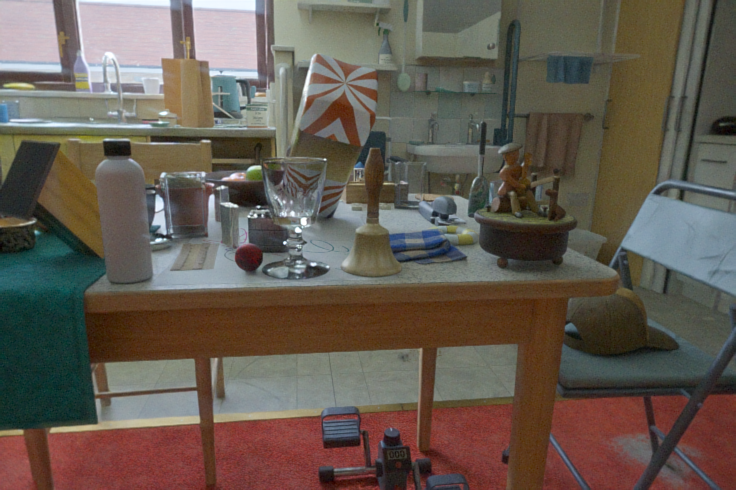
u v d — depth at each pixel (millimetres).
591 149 3308
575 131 3167
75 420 585
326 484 1328
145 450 1447
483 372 1937
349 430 1140
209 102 2440
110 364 1938
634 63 2958
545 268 695
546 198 3348
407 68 3005
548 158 3201
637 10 2925
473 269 683
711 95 2611
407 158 3146
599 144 3301
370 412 1655
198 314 647
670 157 2731
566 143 3160
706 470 1413
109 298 568
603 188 3278
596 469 1408
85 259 676
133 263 589
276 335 670
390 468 1030
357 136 806
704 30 2523
